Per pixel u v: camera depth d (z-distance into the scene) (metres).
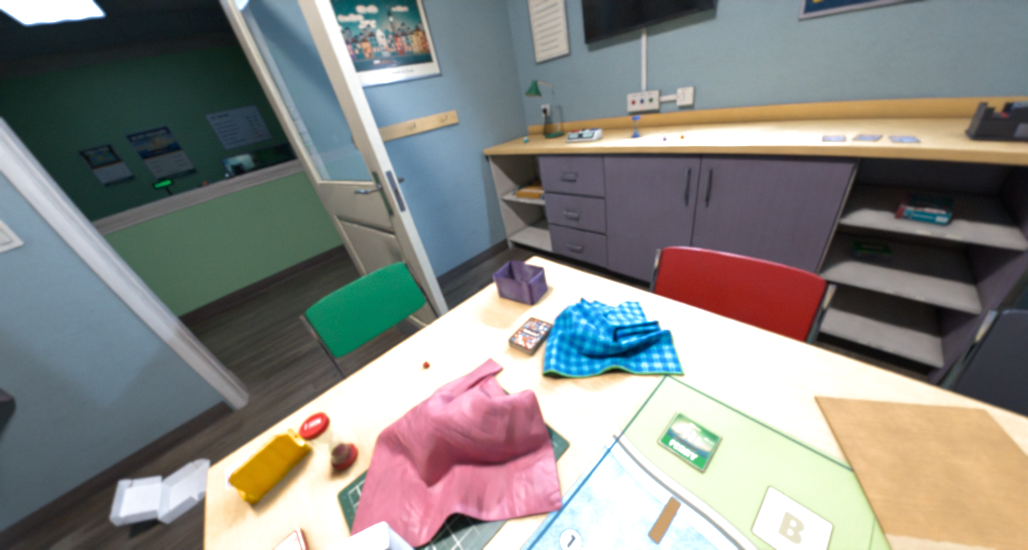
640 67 1.705
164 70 3.302
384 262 1.503
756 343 0.526
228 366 2.038
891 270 1.103
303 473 0.478
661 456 0.401
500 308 0.767
